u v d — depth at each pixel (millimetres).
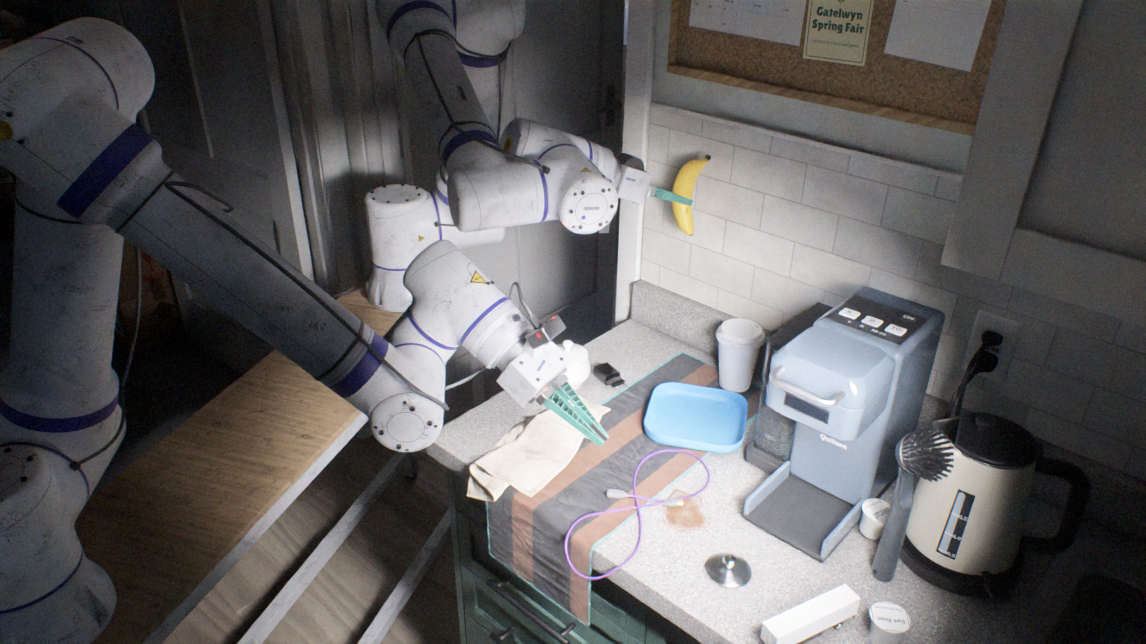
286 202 2544
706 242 1665
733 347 1539
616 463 1415
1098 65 839
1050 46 855
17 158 891
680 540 1260
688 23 1497
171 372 3276
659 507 1323
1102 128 857
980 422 1129
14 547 1111
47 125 883
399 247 2048
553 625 1490
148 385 3195
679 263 1733
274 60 2338
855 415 1096
